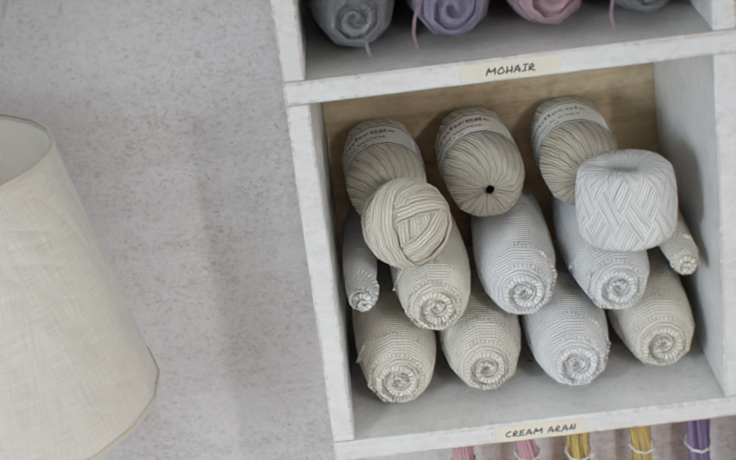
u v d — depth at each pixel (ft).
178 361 5.392
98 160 5.106
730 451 5.583
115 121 5.056
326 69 4.158
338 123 5.049
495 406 4.586
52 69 4.985
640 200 4.280
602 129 4.667
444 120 4.890
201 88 5.021
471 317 4.610
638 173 4.309
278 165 5.127
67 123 5.055
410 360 4.516
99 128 5.064
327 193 4.639
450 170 4.622
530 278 4.444
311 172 4.189
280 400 5.460
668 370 4.655
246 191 5.159
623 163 4.412
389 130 4.789
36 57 4.968
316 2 4.182
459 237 4.700
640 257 4.465
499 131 4.708
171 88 5.018
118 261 5.244
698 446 5.354
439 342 4.977
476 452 5.559
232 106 5.046
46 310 4.285
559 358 4.486
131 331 4.642
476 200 4.583
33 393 4.265
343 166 4.810
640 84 5.023
